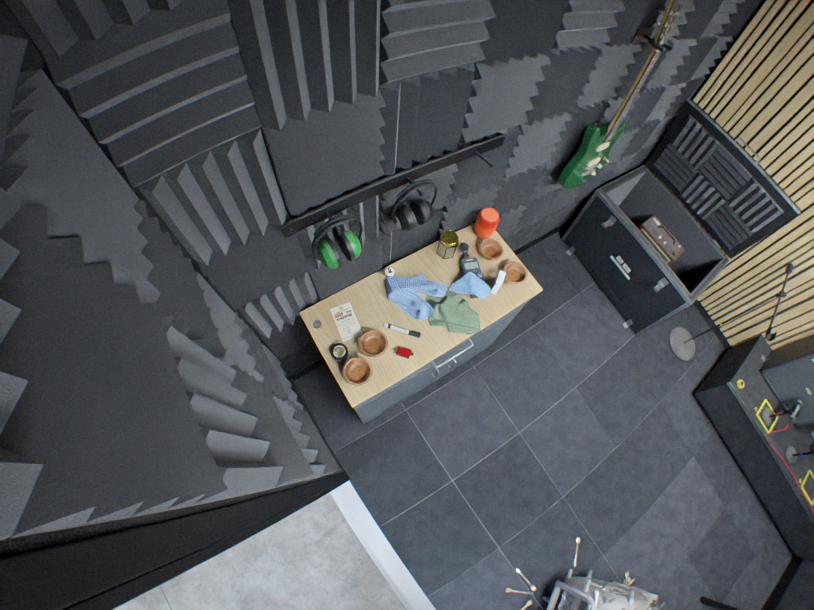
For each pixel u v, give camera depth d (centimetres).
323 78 63.3
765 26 126.0
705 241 214.4
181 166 62.9
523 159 139.4
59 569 14.7
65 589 14.2
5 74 25.0
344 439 202.3
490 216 146.9
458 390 219.8
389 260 146.7
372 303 141.1
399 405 213.3
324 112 72.9
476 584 172.8
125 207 51.8
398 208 112.0
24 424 16.9
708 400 212.3
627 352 238.9
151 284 48.7
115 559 19.4
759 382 192.3
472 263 148.0
